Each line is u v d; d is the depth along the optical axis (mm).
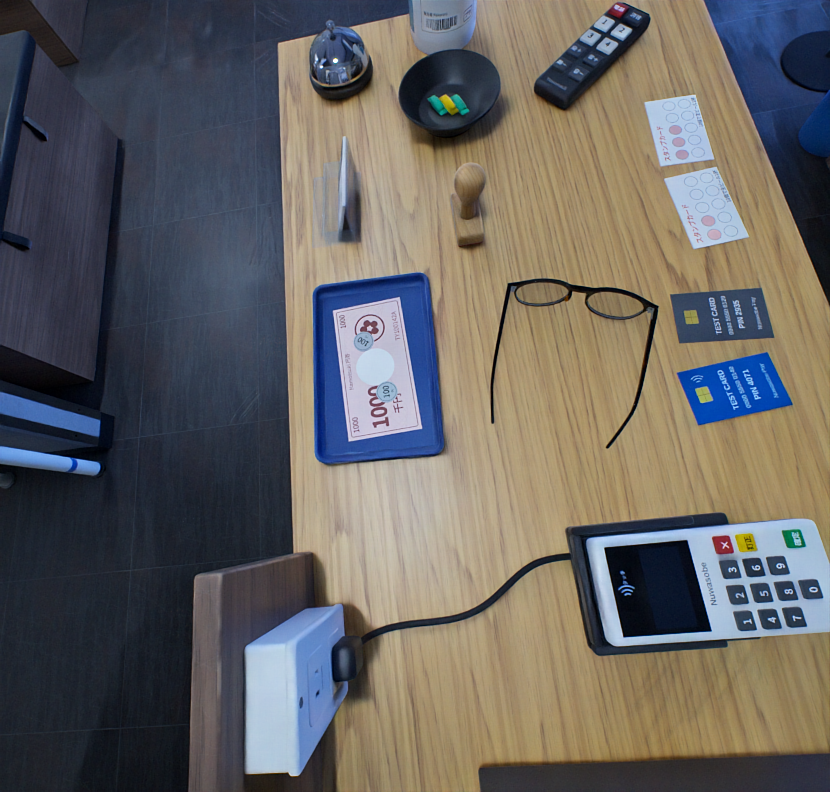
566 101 476
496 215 465
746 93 1487
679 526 352
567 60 481
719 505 364
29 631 1337
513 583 365
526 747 339
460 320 439
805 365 384
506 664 355
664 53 490
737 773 295
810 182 1374
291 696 238
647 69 487
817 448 365
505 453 399
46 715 1266
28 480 1473
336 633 327
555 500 383
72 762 1223
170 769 1185
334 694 306
